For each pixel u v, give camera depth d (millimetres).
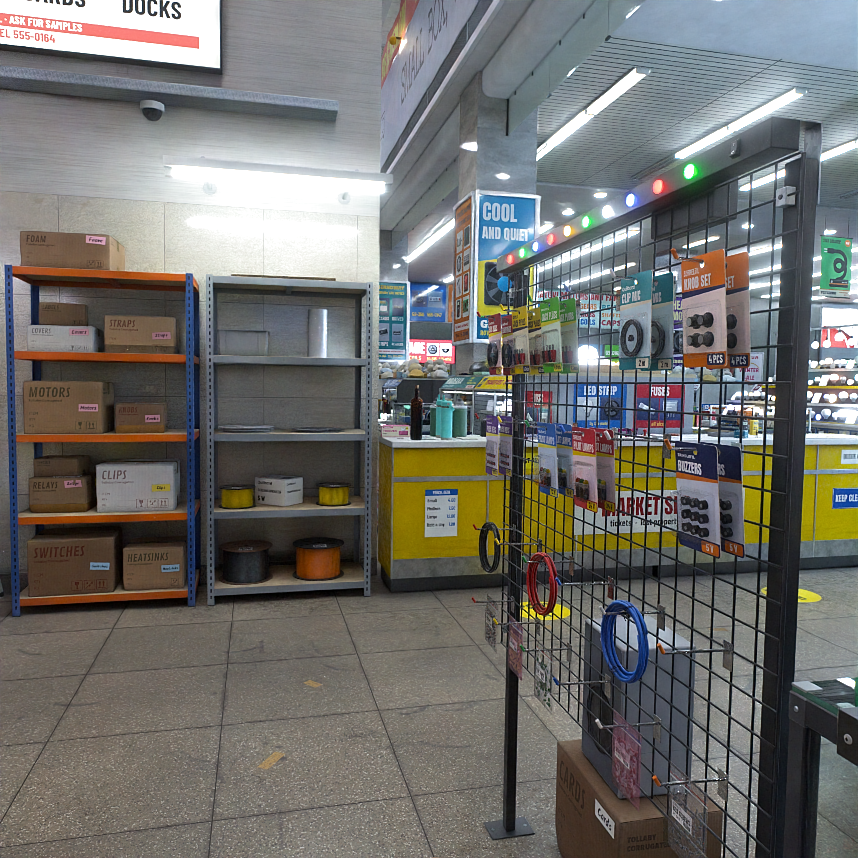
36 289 4201
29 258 3802
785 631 978
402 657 3348
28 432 3827
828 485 5042
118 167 4280
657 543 4752
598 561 4655
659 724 1237
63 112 4192
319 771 2353
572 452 1513
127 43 4194
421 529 4364
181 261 4396
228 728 2638
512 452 1969
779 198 950
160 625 3744
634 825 1623
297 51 4478
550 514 4558
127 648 3415
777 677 961
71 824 2054
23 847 1951
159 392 4414
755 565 5001
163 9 4228
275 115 4453
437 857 1930
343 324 4652
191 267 4412
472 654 3397
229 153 4422
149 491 4037
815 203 946
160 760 2408
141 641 3510
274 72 4454
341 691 2968
